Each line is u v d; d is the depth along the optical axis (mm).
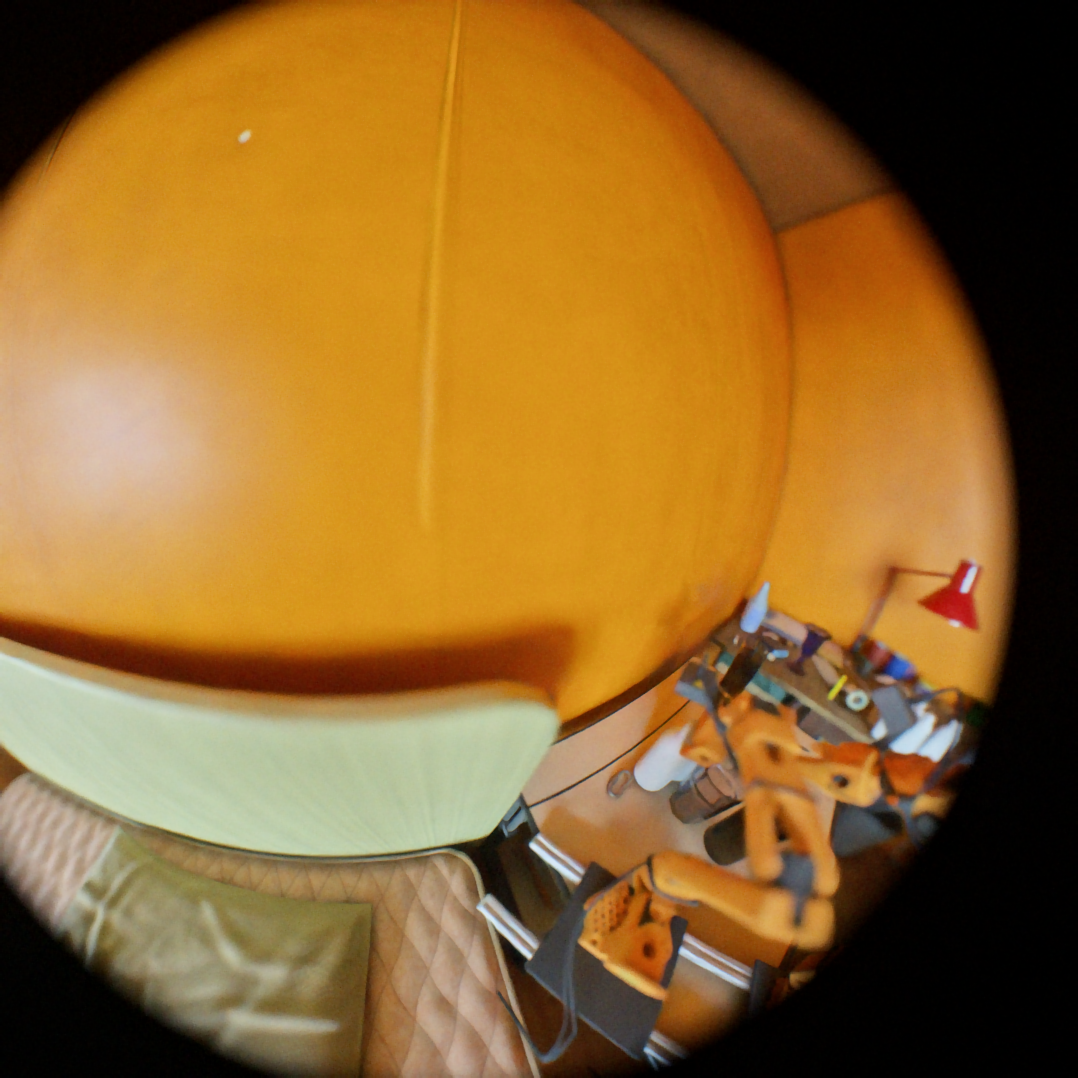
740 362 281
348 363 149
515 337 173
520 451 205
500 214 127
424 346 159
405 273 134
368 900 169
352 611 206
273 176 65
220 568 160
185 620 158
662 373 226
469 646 254
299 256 106
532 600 259
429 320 153
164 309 82
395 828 195
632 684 455
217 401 125
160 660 155
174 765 94
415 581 214
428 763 141
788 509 576
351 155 74
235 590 169
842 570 337
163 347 93
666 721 337
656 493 276
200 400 120
